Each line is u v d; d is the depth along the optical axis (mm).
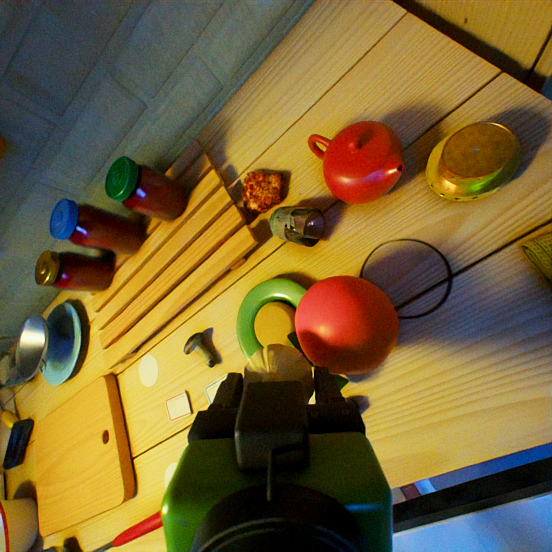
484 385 231
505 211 241
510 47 272
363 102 326
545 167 232
